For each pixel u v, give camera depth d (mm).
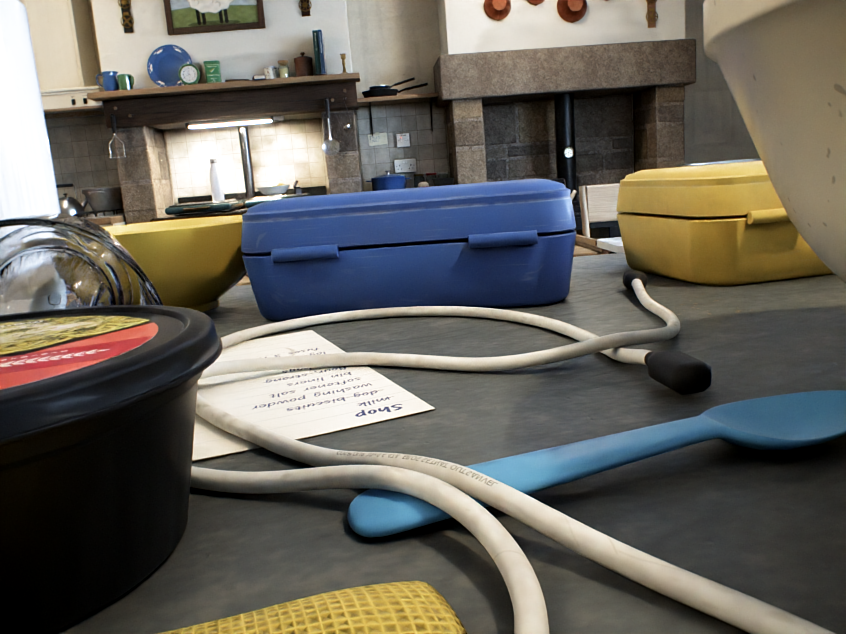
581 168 4879
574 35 4327
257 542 168
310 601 126
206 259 465
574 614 132
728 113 4904
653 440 185
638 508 170
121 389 130
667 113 4460
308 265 424
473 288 423
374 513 167
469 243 408
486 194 412
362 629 116
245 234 430
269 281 430
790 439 190
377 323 414
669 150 4508
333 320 422
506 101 4706
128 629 138
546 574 146
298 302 432
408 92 4732
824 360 275
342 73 4152
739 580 138
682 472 187
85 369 137
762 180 426
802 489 173
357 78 4162
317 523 175
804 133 184
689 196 442
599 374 280
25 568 128
